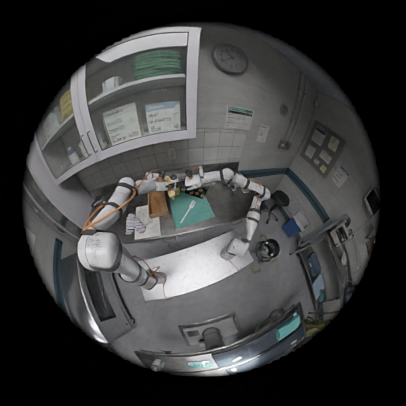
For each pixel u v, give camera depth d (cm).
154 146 75.2
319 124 59.6
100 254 11.4
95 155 36.1
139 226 68.3
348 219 37.1
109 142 36.1
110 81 12.6
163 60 14.6
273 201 209.9
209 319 76.4
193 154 92.8
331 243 56.1
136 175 89.9
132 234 65.1
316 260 86.2
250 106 64.1
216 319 75.5
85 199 70.0
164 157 86.3
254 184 63.4
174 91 29.6
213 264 72.2
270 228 167.0
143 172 90.4
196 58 16.5
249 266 126.7
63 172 27.6
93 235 13.2
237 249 51.0
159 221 74.0
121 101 23.9
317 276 70.9
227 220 76.9
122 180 34.7
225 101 59.2
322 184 90.3
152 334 47.5
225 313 82.0
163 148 79.4
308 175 114.5
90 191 78.2
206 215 78.9
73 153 26.3
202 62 29.5
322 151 74.9
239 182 63.0
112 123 29.9
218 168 112.8
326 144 63.3
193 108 38.2
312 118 66.5
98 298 51.5
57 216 33.9
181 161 95.0
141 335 40.2
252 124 79.7
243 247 50.9
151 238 65.0
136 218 72.8
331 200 76.1
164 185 58.3
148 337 40.9
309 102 47.5
